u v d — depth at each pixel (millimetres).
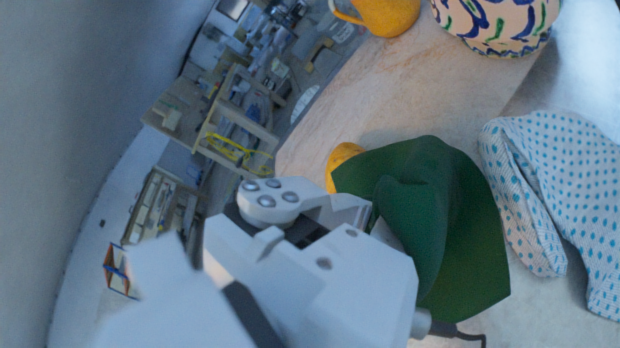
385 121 215
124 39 2667
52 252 1898
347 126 267
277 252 53
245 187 69
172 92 1757
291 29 3755
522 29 68
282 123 2305
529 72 88
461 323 91
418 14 215
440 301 108
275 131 2390
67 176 2276
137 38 3193
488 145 73
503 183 66
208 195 4628
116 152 4944
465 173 124
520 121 89
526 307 60
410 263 60
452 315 96
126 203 4795
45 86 1024
